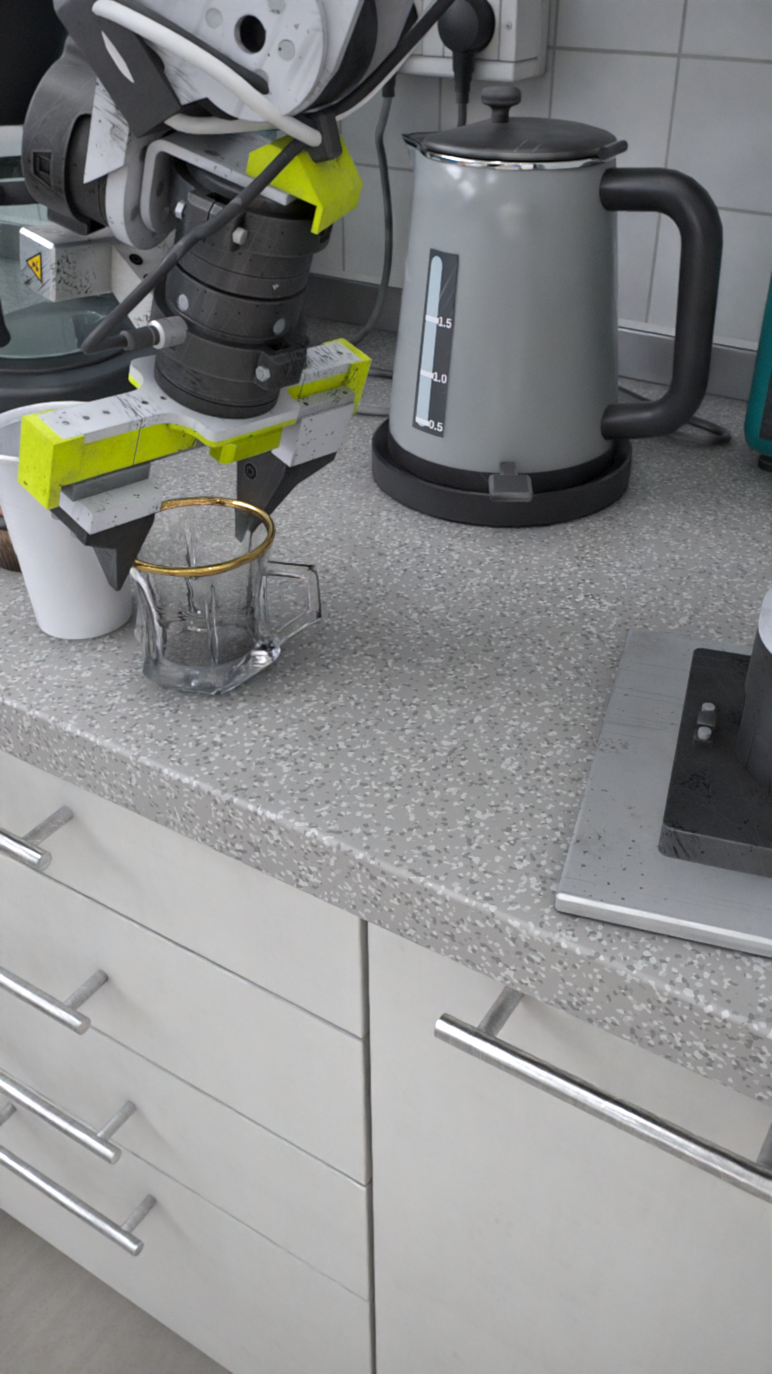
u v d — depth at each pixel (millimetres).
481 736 549
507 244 656
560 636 623
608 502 753
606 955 435
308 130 408
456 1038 504
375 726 556
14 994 744
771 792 474
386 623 634
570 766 530
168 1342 1187
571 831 493
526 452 714
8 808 715
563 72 870
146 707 569
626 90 852
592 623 635
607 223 675
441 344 697
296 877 514
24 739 583
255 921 625
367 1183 714
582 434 723
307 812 503
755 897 446
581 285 676
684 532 726
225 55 391
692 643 599
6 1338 1190
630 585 670
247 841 521
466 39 818
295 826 497
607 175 656
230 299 451
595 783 504
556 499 724
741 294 881
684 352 680
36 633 626
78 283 495
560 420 710
